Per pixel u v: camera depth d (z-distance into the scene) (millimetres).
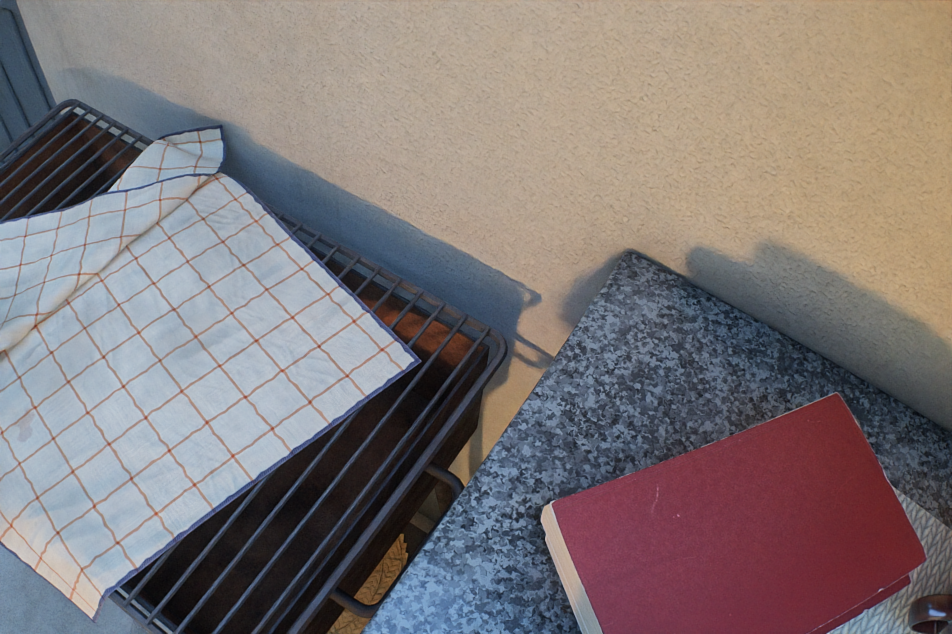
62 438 508
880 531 337
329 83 556
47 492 484
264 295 578
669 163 429
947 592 338
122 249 595
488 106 481
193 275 587
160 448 508
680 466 361
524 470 414
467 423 649
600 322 468
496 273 618
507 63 444
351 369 547
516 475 413
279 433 518
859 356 445
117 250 588
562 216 520
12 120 1209
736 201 420
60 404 522
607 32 386
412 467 514
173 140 686
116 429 514
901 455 421
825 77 328
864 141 339
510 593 377
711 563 333
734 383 447
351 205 668
